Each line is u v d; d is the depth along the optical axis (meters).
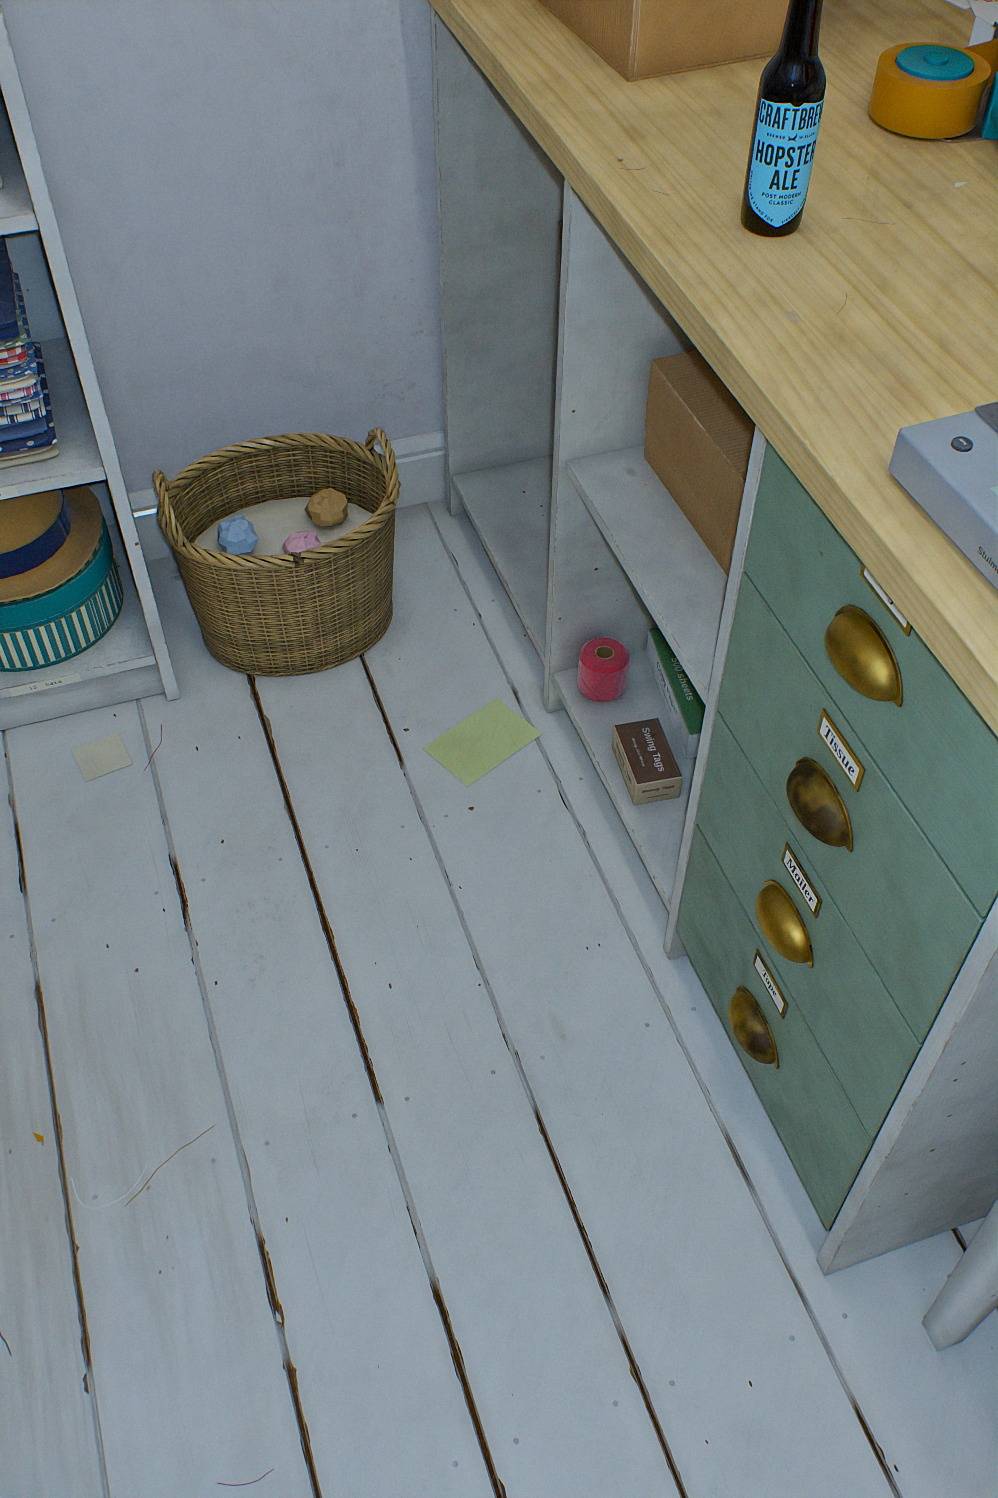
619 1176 1.562
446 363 2.104
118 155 1.781
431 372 2.191
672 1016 1.700
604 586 1.872
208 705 2.042
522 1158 1.575
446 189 1.893
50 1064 1.651
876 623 1.026
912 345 1.086
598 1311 1.462
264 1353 1.431
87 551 1.911
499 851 1.867
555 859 1.858
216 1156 1.574
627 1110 1.616
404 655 2.115
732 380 1.092
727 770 1.391
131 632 2.001
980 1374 1.423
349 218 1.951
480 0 1.542
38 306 1.863
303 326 2.054
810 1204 1.542
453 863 1.853
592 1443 1.376
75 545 1.918
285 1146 1.583
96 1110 1.611
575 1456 1.368
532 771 1.962
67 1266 1.489
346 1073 1.645
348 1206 1.536
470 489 2.247
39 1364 1.422
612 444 1.687
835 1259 1.451
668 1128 1.601
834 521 0.988
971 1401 1.406
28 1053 1.659
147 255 1.892
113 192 1.813
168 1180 1.555
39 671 1.947
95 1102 1.617
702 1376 1.420
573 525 1.767
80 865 1.846
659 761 1.801
